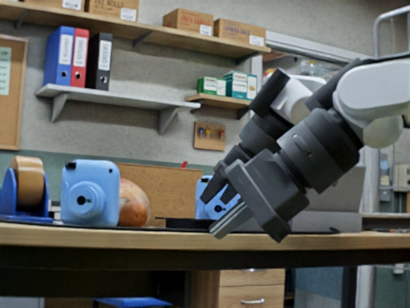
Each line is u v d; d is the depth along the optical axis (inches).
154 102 138.03
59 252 40.40
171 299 49.19
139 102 138.70
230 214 31.80
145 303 115.72
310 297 207.86
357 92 29.15
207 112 155.40
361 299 179.63
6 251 38.61
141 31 139.60
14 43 131.60
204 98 147.41
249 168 31.78
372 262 54.30
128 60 145.69
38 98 134.24
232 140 158.47
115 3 134.35
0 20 130.76
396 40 192.40
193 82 154.00
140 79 146.92
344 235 50.78
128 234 41.28
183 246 43.25
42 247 39.85
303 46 171.69
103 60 131.54
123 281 48.53
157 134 148.17
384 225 67.30
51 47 131.67
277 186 30.71
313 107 31.69
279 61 270.21
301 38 172.27
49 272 45.60
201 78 148.88
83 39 129.55
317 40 175.20
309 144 29.94
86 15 129.79
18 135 130.72
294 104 45.18
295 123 45.89
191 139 152.63
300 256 50.24
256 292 127.85
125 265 42.68
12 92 130.80
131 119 145.09
